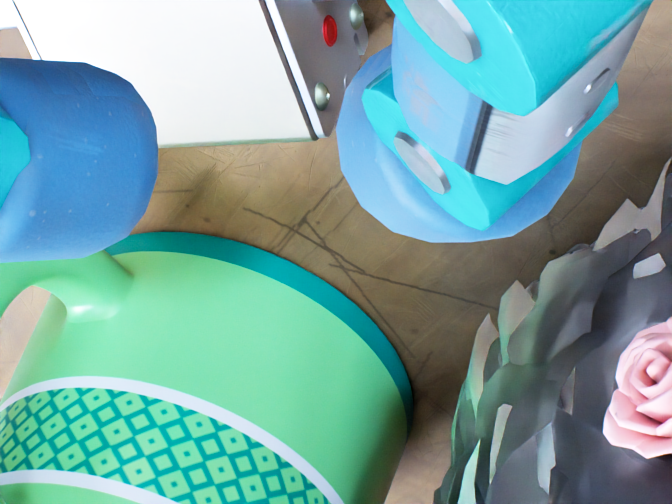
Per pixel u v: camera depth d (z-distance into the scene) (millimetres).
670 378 232
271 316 345
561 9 86
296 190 340
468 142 108
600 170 310
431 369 366
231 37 276
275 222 349
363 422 349
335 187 336
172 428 323
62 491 316
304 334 346
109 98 141
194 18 276
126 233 146
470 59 92
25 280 320
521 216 127
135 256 357
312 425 337
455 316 352
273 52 275
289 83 279
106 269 342
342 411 344
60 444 324
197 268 350
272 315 345
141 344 337
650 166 306
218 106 288
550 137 107
